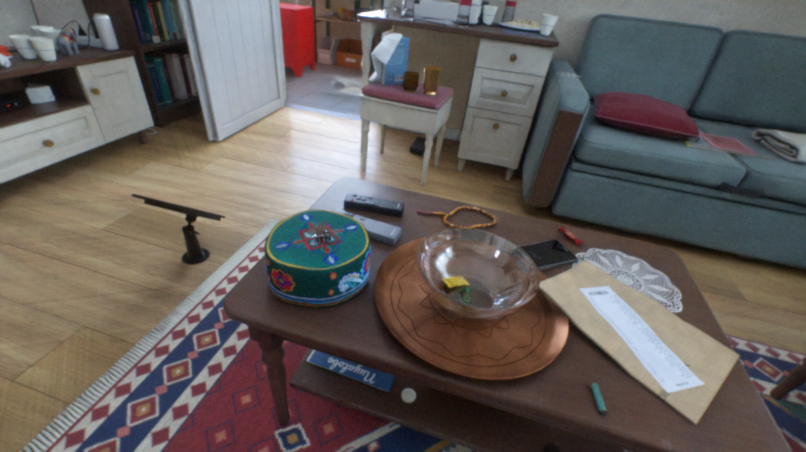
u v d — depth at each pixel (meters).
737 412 0.552
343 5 4.220
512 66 1.800
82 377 0.972
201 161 2.024
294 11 3.343
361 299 0.672
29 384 0.944
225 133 2.269
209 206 1.674
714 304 1.435
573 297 0.702
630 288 0.753
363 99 1.872
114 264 1.321
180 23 2.431
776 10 1.823
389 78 1.885
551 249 0.838
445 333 0.620
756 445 0.513
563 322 0.649
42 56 1.570
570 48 2.149
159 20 2.285
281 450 0.863
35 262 1.296
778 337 1.320
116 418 0.888
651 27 1.880
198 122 2.479
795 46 1.760
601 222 1.725
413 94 1.799
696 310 0.728
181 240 1.462
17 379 0.952
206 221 1.580
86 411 0.895
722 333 0.683
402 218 0.905
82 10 2.044
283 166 2.063
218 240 1.483
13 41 1.531
